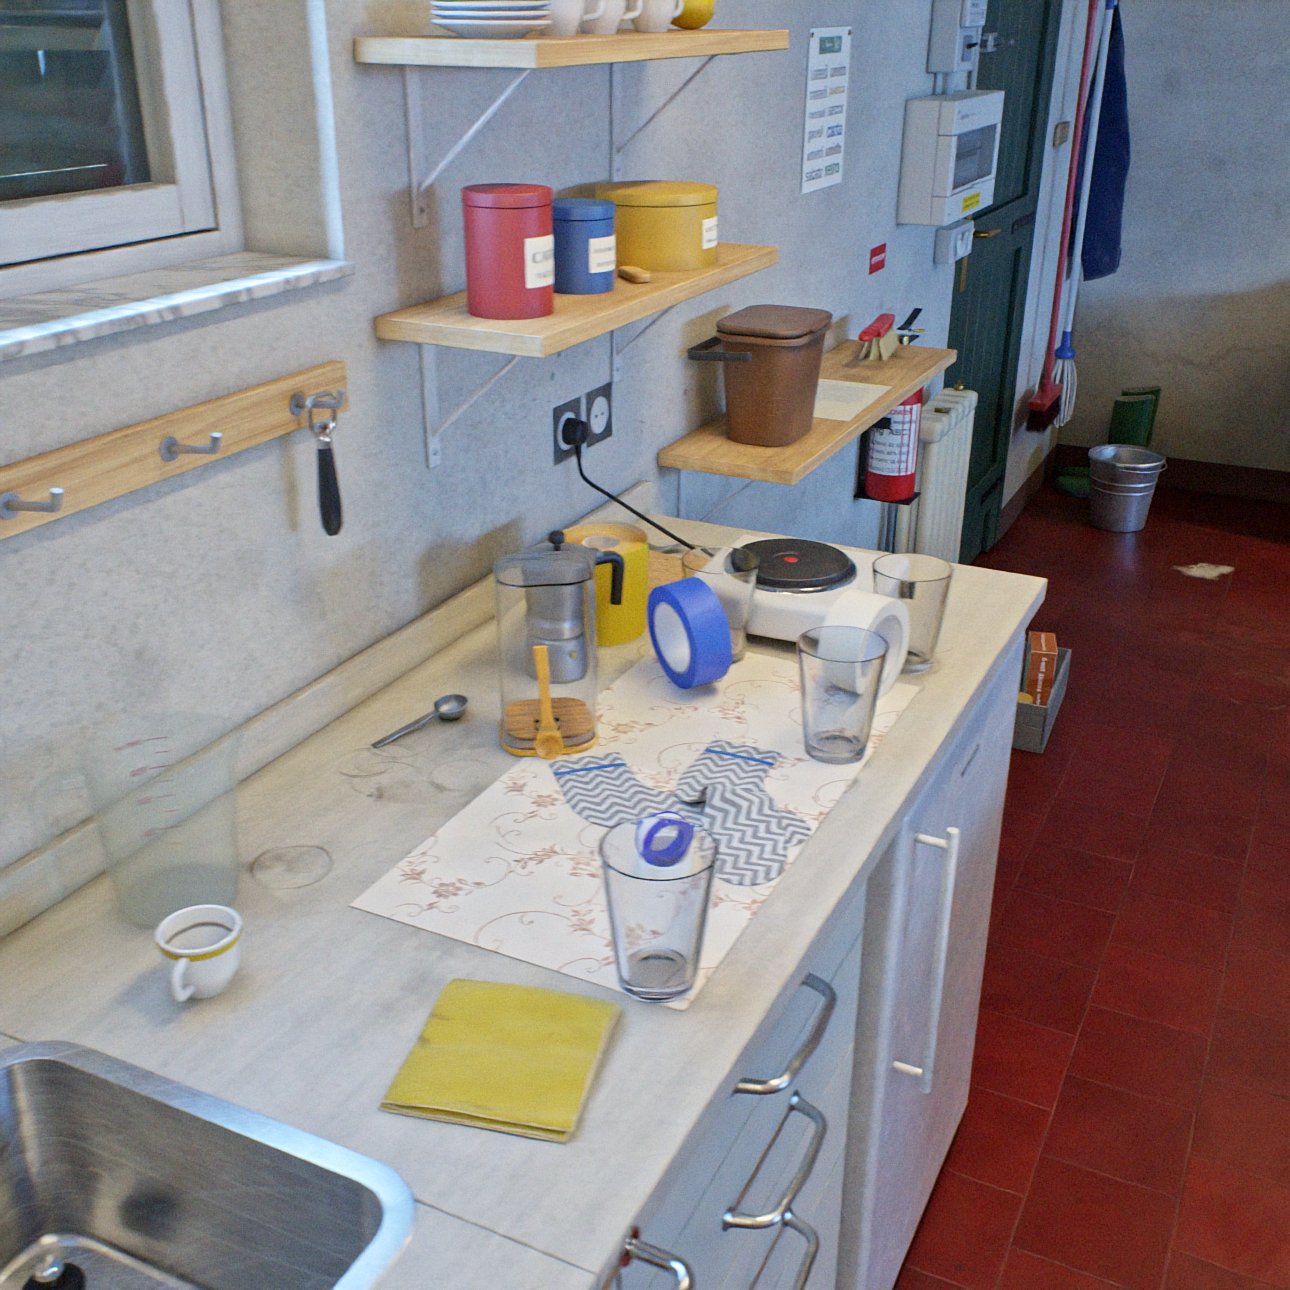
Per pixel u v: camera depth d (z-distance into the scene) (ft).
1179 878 9.474
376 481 5.035
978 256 12.236
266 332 4.385
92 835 4.063
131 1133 3.368
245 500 4.441
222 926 3.691
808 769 4.696
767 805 4.432
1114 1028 8.090
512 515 5.935
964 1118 7.431
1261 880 9.463
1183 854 9.740
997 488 14.832
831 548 5.869
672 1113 3.250
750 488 8.369
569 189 5.858
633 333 6.624
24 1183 3.496
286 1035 3.489
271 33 4.464
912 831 4.904
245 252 4.761
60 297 4.023
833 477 9.757
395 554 5.224
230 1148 3.221
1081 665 12.495
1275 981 8.495
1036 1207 6.896
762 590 5.568
